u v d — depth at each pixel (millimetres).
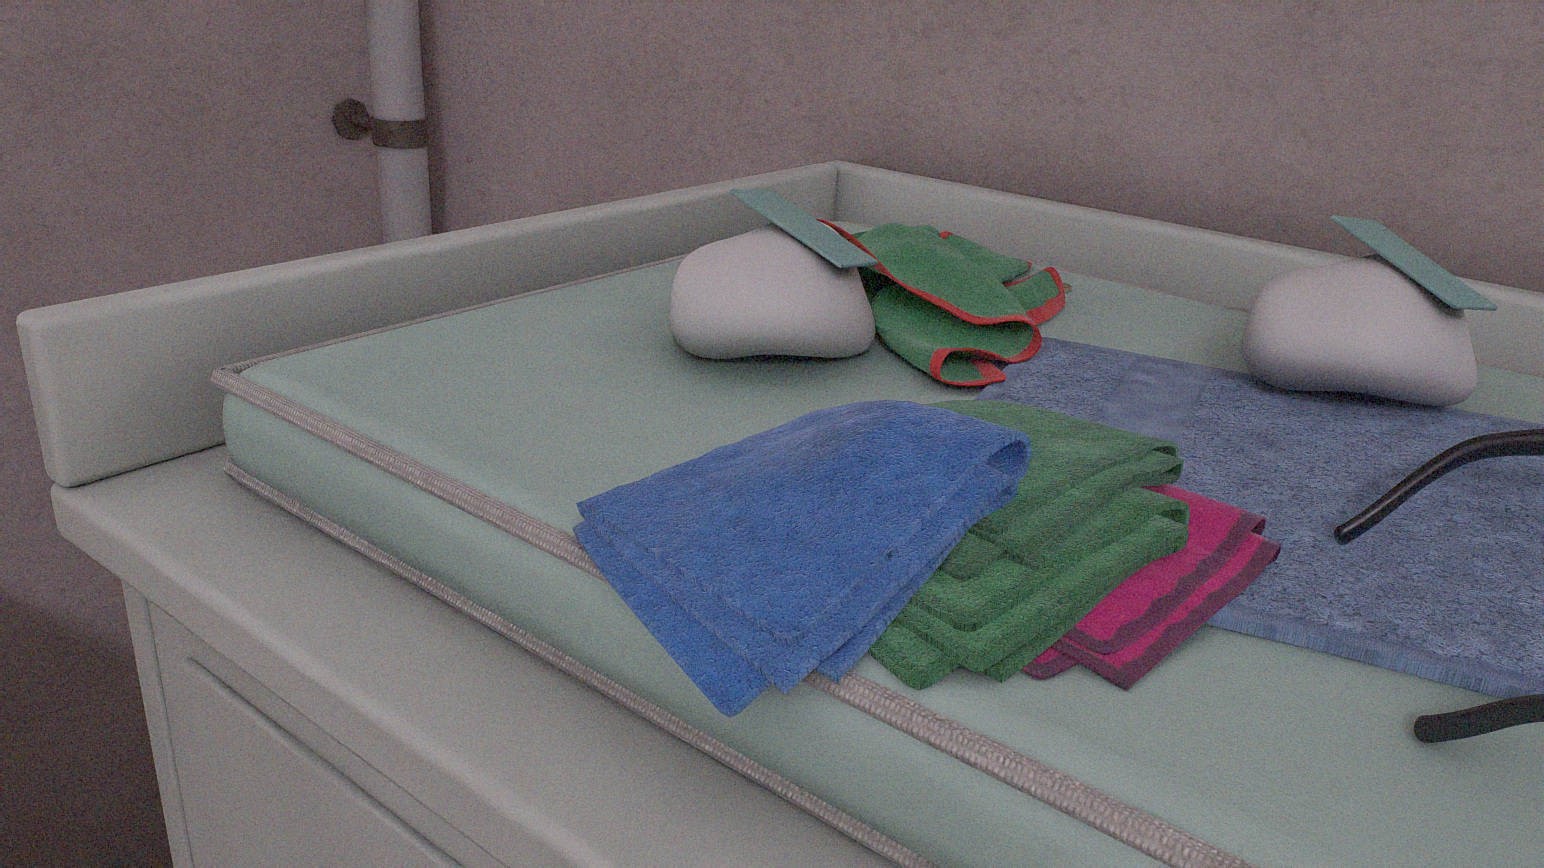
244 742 450
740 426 433
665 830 312
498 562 372
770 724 311
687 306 470
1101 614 313
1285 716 285
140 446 488
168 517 456
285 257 1072
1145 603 316
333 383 453
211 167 999
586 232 642
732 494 346
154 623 487
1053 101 737
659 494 357
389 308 560
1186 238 668
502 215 1102
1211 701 289
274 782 442
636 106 959
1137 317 580
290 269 520
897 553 313
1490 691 297
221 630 407
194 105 974
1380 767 269
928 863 294
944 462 329
